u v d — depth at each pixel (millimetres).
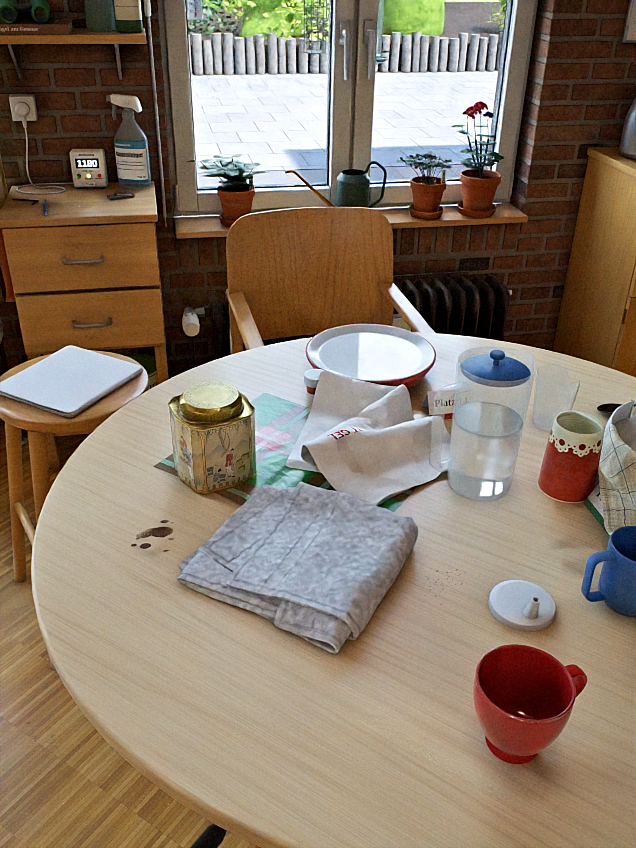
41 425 1609
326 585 1023
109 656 961
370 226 2075
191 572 1066
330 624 974
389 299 2048
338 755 851
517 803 808
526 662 869
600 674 950
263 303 2093
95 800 1581
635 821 794
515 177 2804
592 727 887
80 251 2189
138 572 1087
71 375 1738
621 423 1395
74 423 1614
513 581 1069
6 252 2153
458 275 2851
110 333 2328
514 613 1017
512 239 2816
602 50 2541
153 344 2391
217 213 2675
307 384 1468
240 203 2522
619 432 1375
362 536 1107
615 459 1262
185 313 2516
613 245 2608
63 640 981
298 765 840
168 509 1205
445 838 775
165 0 2310
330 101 2573
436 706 907
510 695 884
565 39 2505
